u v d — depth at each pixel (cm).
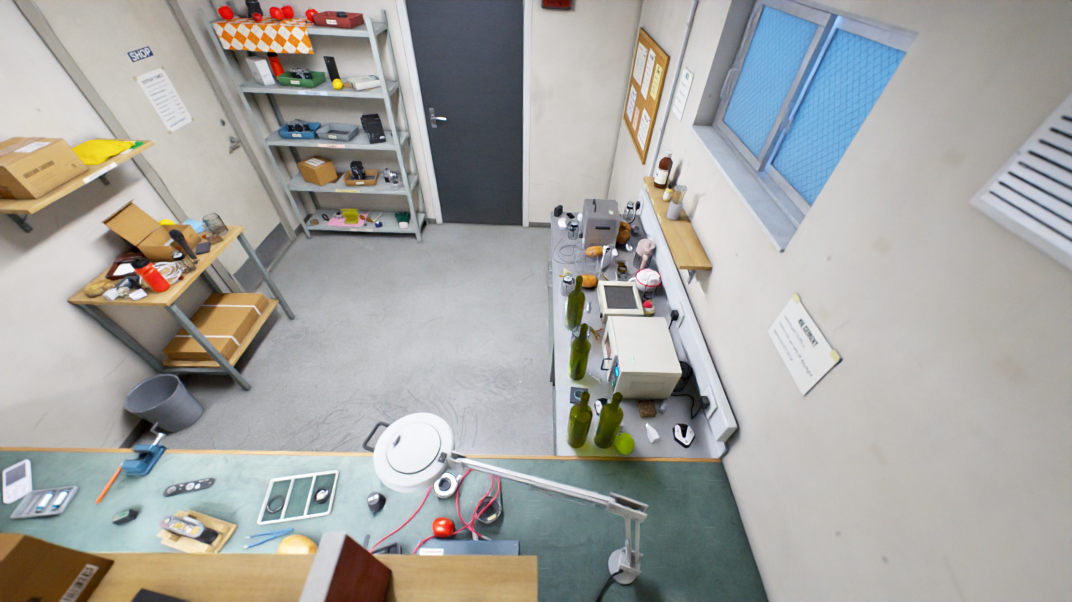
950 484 61.0
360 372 251.3
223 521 111.6
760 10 133.4
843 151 100.5
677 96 184.0
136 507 114.2
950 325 61.7
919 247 67.0
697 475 128.3
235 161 277.9
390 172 326.6
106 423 197.9
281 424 223.6
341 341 268.7
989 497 55.8
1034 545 50.7
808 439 92.1
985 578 56.0
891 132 72.9
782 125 121.1
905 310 69.2
